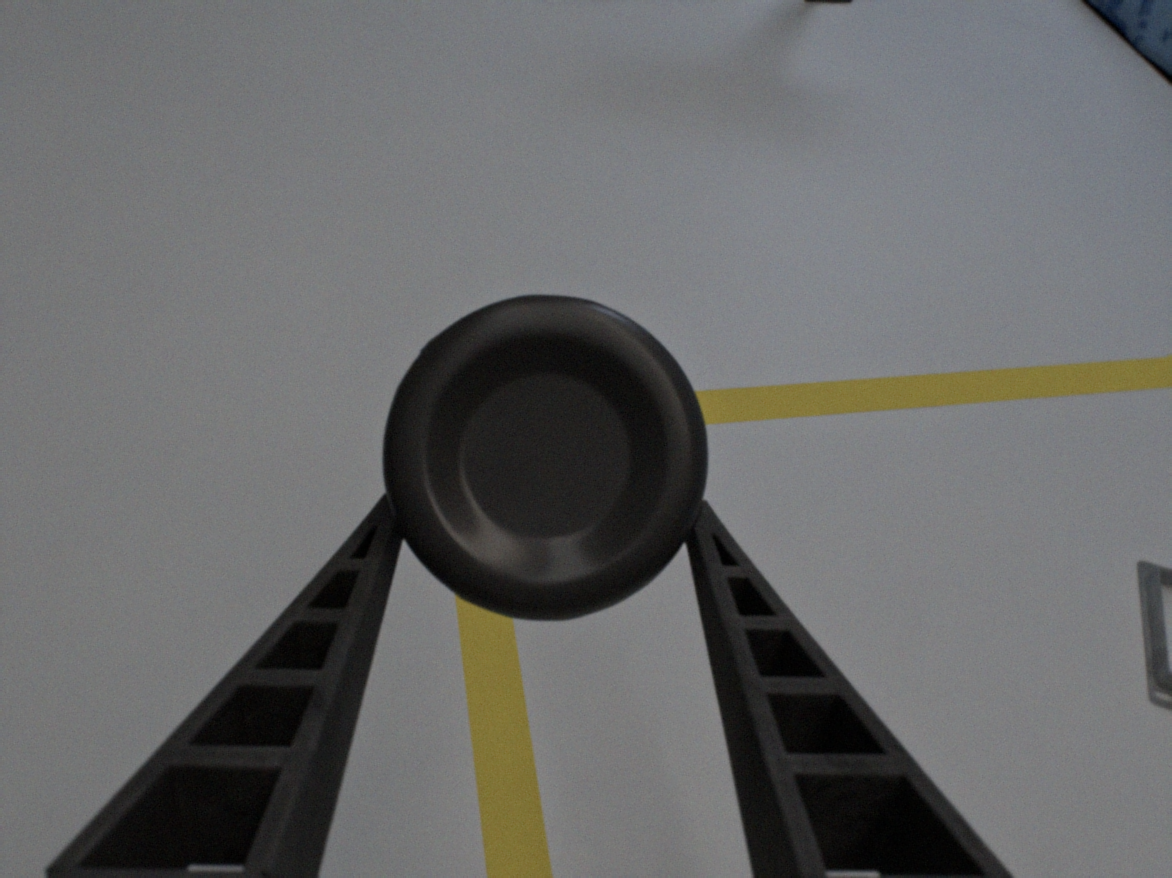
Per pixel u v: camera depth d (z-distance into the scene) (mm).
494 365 137
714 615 132
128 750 454
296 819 93
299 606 127
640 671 508
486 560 135
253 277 675
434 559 136
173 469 562
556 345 137
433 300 678
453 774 463
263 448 579
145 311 643
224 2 923
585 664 507
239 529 540
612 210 767
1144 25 1045
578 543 138
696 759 479
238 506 550
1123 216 836
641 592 539
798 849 89
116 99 800
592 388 139
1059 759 498
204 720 104
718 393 646
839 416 644
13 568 510
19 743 451
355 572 137
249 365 621
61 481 549
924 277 751
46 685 471
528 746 475
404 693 487
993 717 510
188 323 640
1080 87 983
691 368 659
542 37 938
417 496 135
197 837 102
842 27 1017
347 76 858
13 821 429
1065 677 531
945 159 867
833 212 796
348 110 823
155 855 97
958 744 498
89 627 493
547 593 135
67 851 86
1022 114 934
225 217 715
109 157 748
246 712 112
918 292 738
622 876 440
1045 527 599
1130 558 590
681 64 931
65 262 667
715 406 638
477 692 491
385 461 137
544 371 139
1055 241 801
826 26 1014
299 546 537
